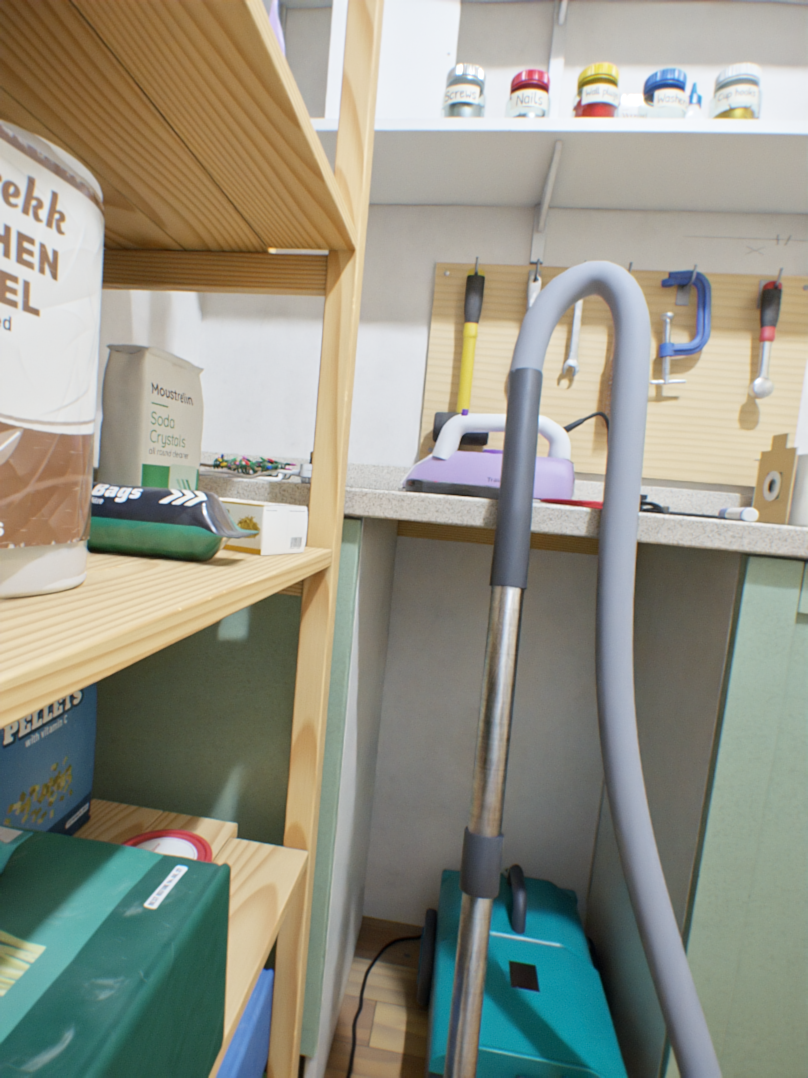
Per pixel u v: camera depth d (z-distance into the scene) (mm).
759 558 674
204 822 753
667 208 1056
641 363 648
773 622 677
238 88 387
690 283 1027
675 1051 581
